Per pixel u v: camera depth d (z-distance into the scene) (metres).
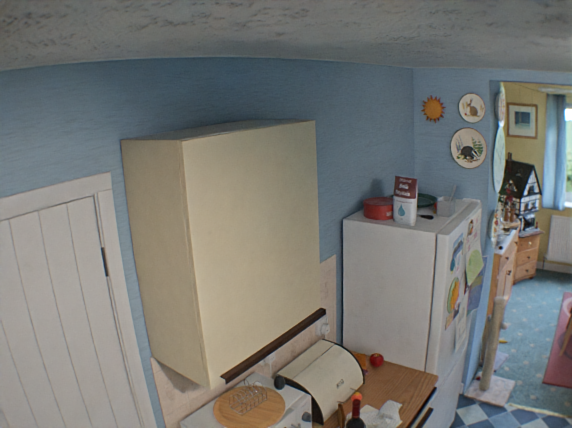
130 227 1.366
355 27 0.974
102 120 1.247
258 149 1.349
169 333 1.359
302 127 1.511
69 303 1.215
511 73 2.548
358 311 2.400
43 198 1.109
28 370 1.103
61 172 1.159
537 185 4.857
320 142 2.160
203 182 1.190
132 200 1.324
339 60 2.135
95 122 1.229
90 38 0.791
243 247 1.344
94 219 1.266
